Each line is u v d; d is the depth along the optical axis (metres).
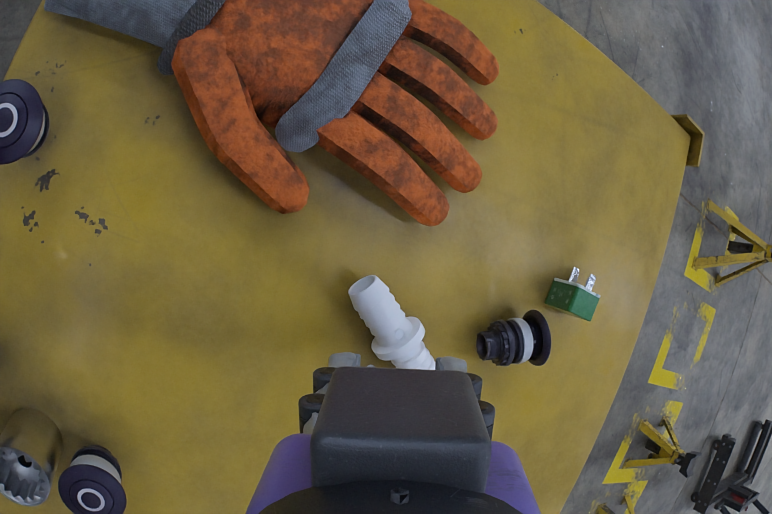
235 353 0.243
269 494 0.090
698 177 1.903
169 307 0.225
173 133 0.214
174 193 0.219
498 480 0.099
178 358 0.230
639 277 0.369
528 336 0.285
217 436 0.244
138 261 0.216
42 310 0.196
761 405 2.810
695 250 1.957
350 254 0.262
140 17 0.179
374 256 0.268
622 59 1.597
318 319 0.260
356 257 0.264
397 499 0.072
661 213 0.372
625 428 1.923
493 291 0.305
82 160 0.196
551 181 0.313
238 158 0.209
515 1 0.283
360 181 0.258
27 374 0.194
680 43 1.759
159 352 0.226
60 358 0.202
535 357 0.301
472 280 0.297
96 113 0.195
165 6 0.181
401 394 0.097
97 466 0.190
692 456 1.748
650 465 2.109
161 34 0.187
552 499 0.371
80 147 0.194
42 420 0.193
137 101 0.203
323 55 0.214
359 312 0.252
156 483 0.231
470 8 0.270
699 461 2.414
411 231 0.275
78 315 0.205
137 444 0.225
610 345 0.365
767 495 3.697
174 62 0.193
